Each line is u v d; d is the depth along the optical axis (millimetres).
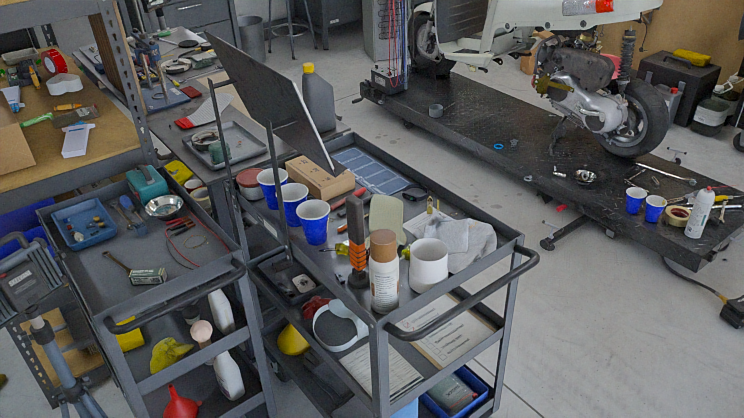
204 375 1978
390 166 1849
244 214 2767
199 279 1500
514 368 2232
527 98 4151
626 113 2895
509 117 3512
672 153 3476
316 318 1742
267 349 2135
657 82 3752
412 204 1676
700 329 2359
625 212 2698
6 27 1531
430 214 1632
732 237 2590
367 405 1498
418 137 3738
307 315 1758
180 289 1477
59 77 2264
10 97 2182
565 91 3005
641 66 3800
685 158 3425
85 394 1509
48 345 1398
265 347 2143
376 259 1242
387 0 4532
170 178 1861
